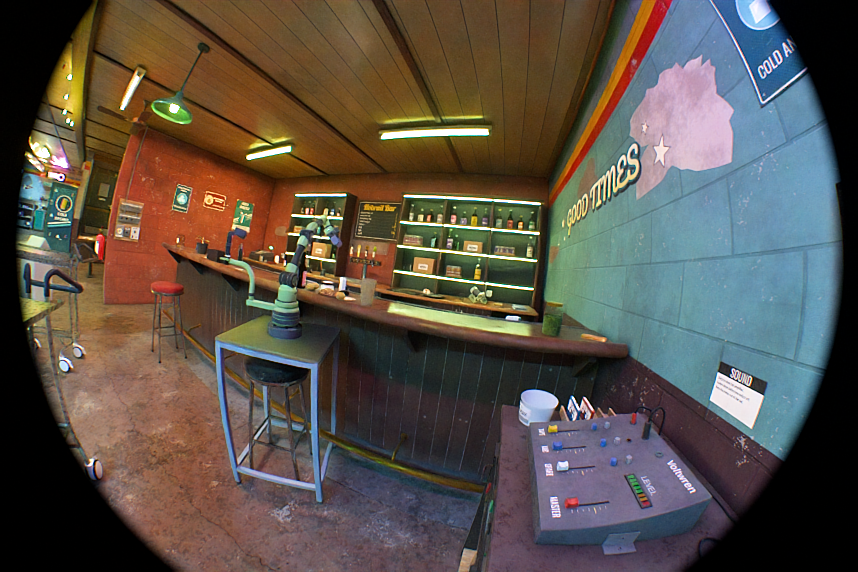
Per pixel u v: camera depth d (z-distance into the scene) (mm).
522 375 1089
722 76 285
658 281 650
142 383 1005
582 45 1070
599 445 371
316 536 589
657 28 488
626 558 125
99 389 656
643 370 628
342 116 2331
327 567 447
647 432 335
